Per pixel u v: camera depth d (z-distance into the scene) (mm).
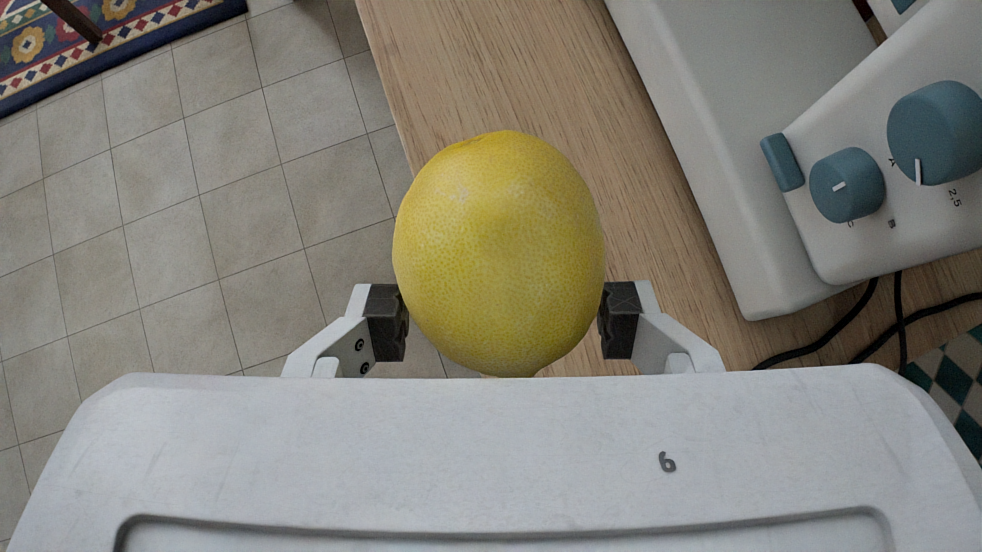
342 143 1227
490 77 453
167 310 1162
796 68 371
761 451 106
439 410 117
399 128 446
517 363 148
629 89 451
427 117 447
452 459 108
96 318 1159
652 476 103
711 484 101
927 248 235
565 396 120
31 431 1112
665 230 430
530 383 124
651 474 103
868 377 119
